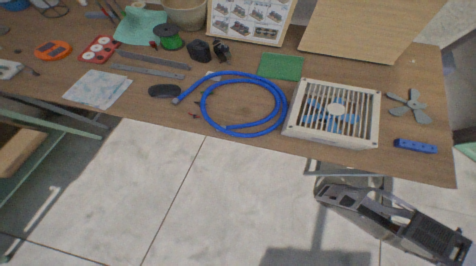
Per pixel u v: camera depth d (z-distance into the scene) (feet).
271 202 3.800
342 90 1.565
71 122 4.627
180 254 3.412
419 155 1.448
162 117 1.602
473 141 4.065
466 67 5.393
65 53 1.897
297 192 3.884
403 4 1.499
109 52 1.895
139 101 1.676
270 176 4.031
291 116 1.368
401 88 1.733
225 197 3.844
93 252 3.429
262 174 4.050
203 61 1.844
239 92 1.717
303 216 3.685
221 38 2.038
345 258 3.380
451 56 3.886
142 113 1.620
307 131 1.314
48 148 3.640
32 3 2.328
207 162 4.171
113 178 4.020
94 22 2.163
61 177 4.032
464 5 1.634
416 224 2.213
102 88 1.724
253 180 3.994
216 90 1.728
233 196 3.852
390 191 3.889
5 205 3.787
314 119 1.479
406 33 1.630
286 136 1.521
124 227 3.607
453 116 4.677
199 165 4.141
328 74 1.810
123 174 4.057
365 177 4.017
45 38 2.045
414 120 1.584
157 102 1.671
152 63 1.878
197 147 4.328
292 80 1.762
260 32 1.890
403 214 2.766
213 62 1.882
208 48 1.712
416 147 1.416
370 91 1.466
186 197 3.846
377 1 1.521
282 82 1.767
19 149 3.309
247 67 1.852
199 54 1.740
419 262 3.351
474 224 3.616
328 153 1.456
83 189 3.921
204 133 1.535
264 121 1.532
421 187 3.923
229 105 1.655
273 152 4.270
